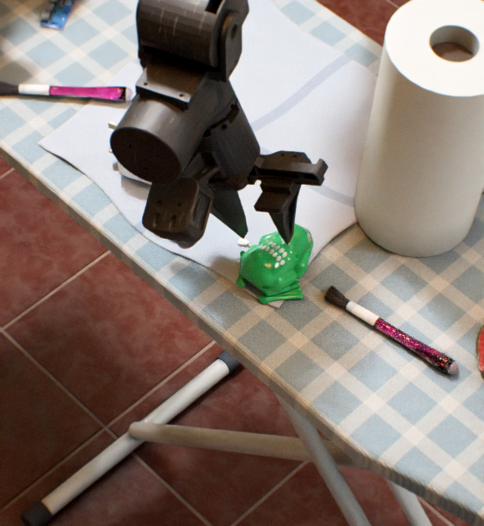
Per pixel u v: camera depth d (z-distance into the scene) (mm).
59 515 2163
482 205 1383
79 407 2275
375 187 1297
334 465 1670
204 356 2333
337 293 1305
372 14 2809
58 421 2260
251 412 2271
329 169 1409
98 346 2344
